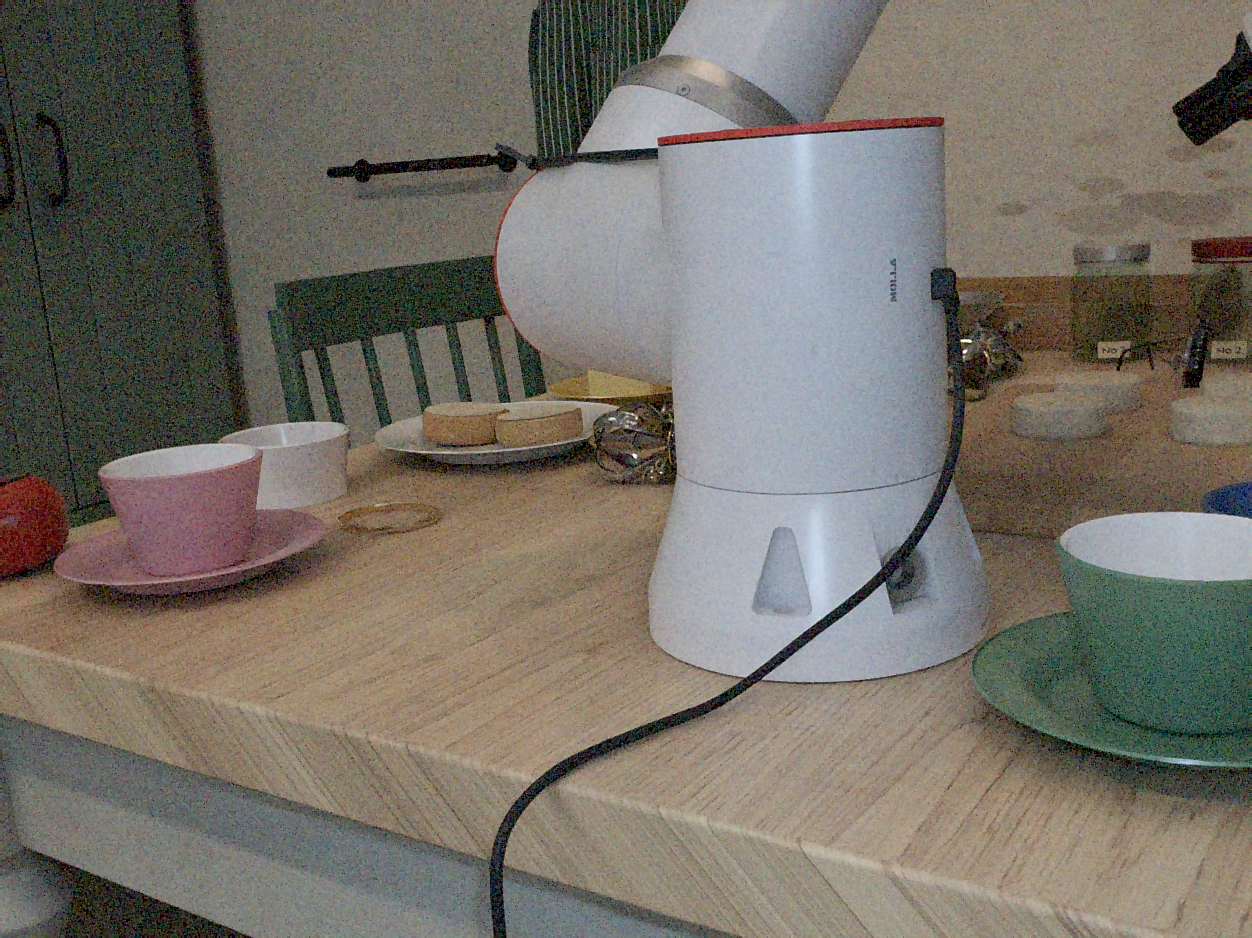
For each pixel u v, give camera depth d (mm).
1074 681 490
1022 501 693
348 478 945
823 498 517
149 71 2267
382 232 2225
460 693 533
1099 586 434
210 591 695
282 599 673
